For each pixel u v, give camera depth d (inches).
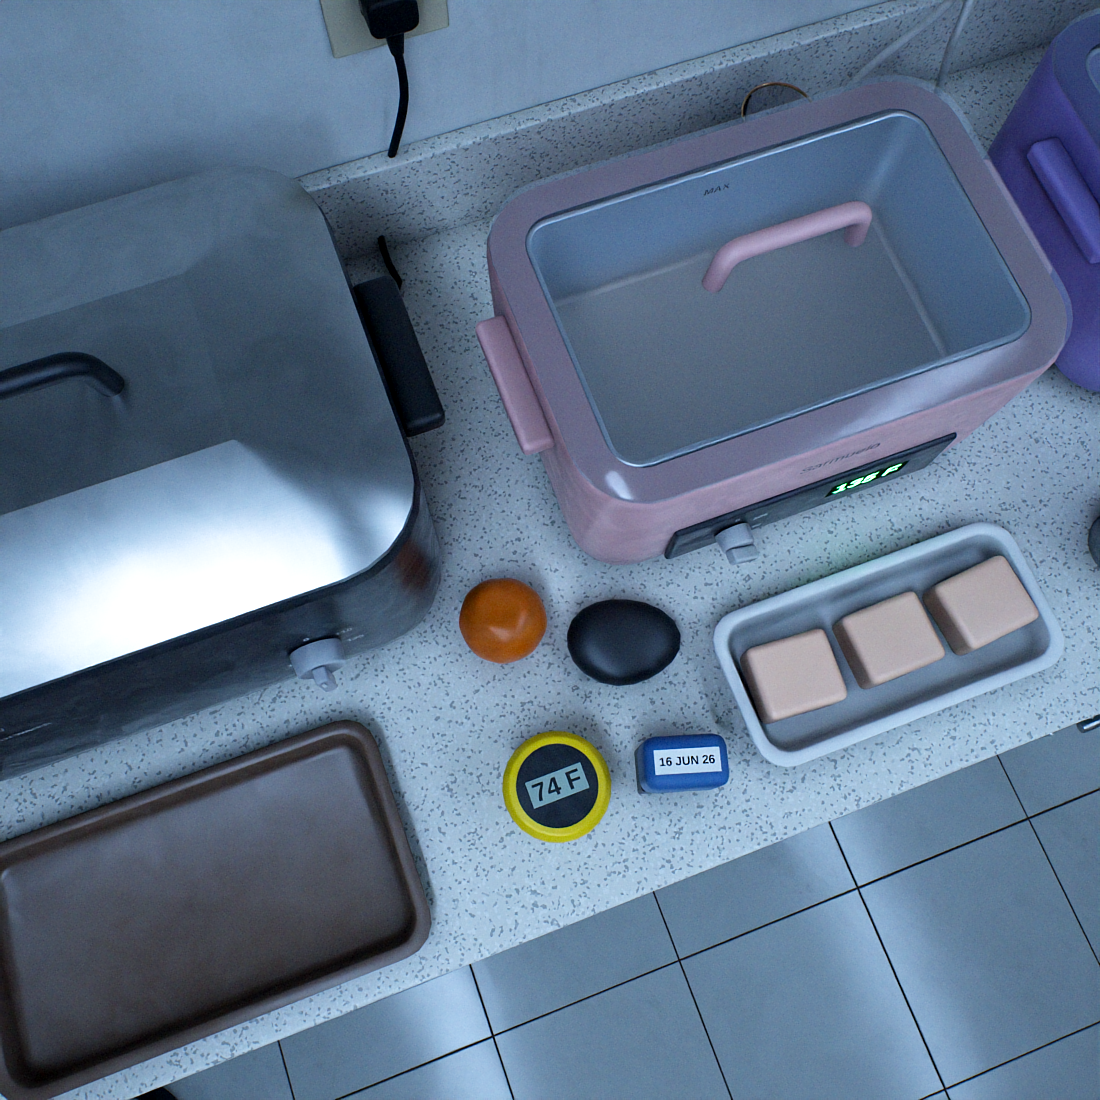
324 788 28.56
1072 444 32.07
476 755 29.01
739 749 29.16
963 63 35.75
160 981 27.06
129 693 23.61
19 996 26.88
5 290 22.70
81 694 22.36
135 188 28.18
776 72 32.45
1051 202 29.57
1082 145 27.59
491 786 28.76
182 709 26.70
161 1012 26.84
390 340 24.80
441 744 29.08
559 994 59.96
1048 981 60.56
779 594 29.51
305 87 27.01
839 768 29.05
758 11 30.57
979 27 34.12
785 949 60.86
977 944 61.10
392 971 27.32
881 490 31.52
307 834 28.20
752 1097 58.52
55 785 28.59
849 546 30.98
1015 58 36.38
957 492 31.54
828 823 63.03
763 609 29.36
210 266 22.84
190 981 27.07
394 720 29.26
